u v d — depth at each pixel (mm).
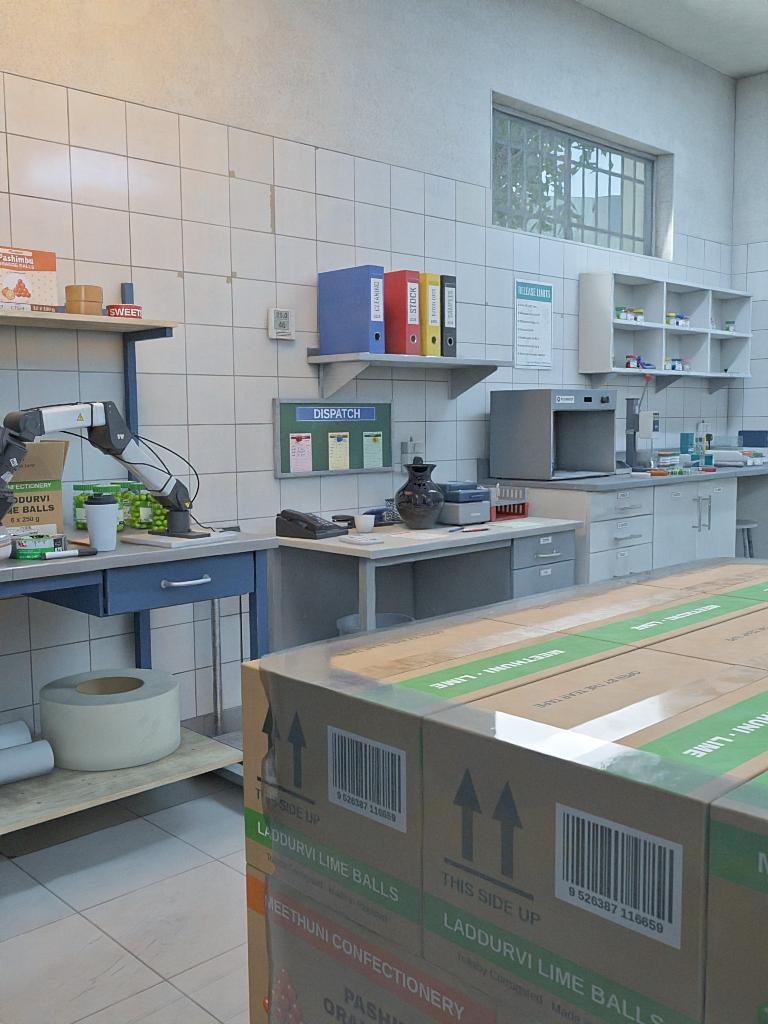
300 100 3659
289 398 3687
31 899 2428
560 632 1320
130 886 2491
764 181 5846
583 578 4123
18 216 2951
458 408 4381
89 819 2911
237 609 3612
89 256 3117
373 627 3294
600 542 4142
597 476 4553
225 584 2693
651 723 925
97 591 2458
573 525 3985
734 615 1417
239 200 3497
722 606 1484
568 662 1157
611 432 4548
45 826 2863
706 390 5921
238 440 3564
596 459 4619
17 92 2924
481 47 4330
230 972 2101
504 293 4548
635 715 950
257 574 2767
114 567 2423
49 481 2723
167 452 3362
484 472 4486
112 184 3155
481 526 3872
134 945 2212
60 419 2346
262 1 3512
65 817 2927
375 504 4064
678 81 5474
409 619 3742
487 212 4428
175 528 2674
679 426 5729
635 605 1495
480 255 4414
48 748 2685
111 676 3008
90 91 3081
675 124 5482
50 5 2978
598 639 1277
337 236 3824
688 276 5685
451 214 4265
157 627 3383
